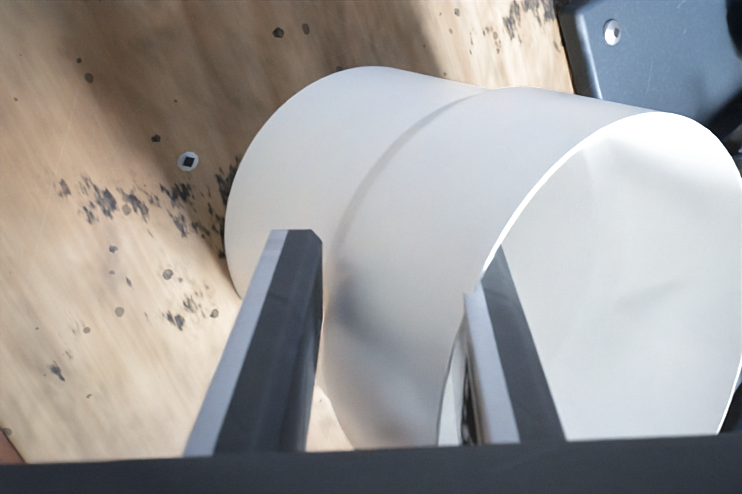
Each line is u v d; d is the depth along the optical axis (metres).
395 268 0.112
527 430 0.072
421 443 0.099
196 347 0.174
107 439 0.162
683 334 0.164
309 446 0.198
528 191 0.104
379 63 0.202
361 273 0.118
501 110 0.131
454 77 0.220
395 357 0.106
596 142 0.174
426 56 0.212
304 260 0.107
